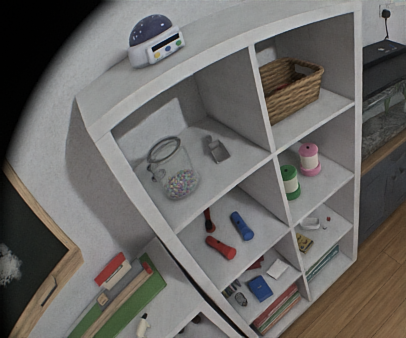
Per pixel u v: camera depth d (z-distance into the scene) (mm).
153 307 963
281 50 987
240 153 843
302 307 1723
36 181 571
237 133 897
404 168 1728
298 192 1186
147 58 470
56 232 714
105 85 490
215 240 1084
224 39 496
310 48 889
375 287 1801
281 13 576
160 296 984
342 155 1223
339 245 1851
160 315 947
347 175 1250
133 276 999
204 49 477
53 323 848
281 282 1415
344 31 745
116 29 510
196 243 1123
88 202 798
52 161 595
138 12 523
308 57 931
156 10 565
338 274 1815
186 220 731
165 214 746
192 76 847
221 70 690
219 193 769
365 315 1718
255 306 1360
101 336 894
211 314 1055
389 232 1989
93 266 941
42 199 622
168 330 918
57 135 566
